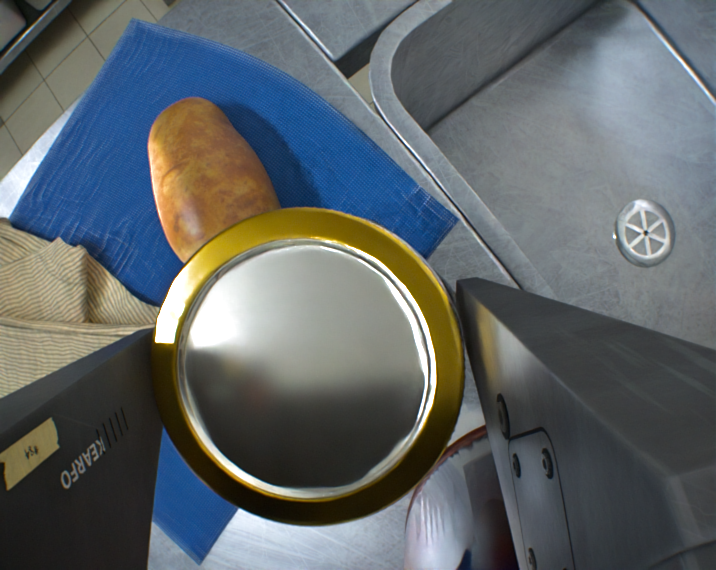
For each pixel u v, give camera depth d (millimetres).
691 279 450
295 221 108
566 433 54
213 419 114
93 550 78
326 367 111
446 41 303
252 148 264
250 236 110
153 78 269
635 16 448
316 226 108
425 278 106
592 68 455
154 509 275
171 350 112
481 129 468
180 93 268
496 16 316
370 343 110
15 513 62
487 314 89
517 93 463
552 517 62
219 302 113
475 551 142
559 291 464
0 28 1048
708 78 431
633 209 453
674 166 449
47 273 262
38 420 71
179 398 112
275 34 263
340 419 111
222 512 271
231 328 113
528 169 464
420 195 256
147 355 115
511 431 82
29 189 279
